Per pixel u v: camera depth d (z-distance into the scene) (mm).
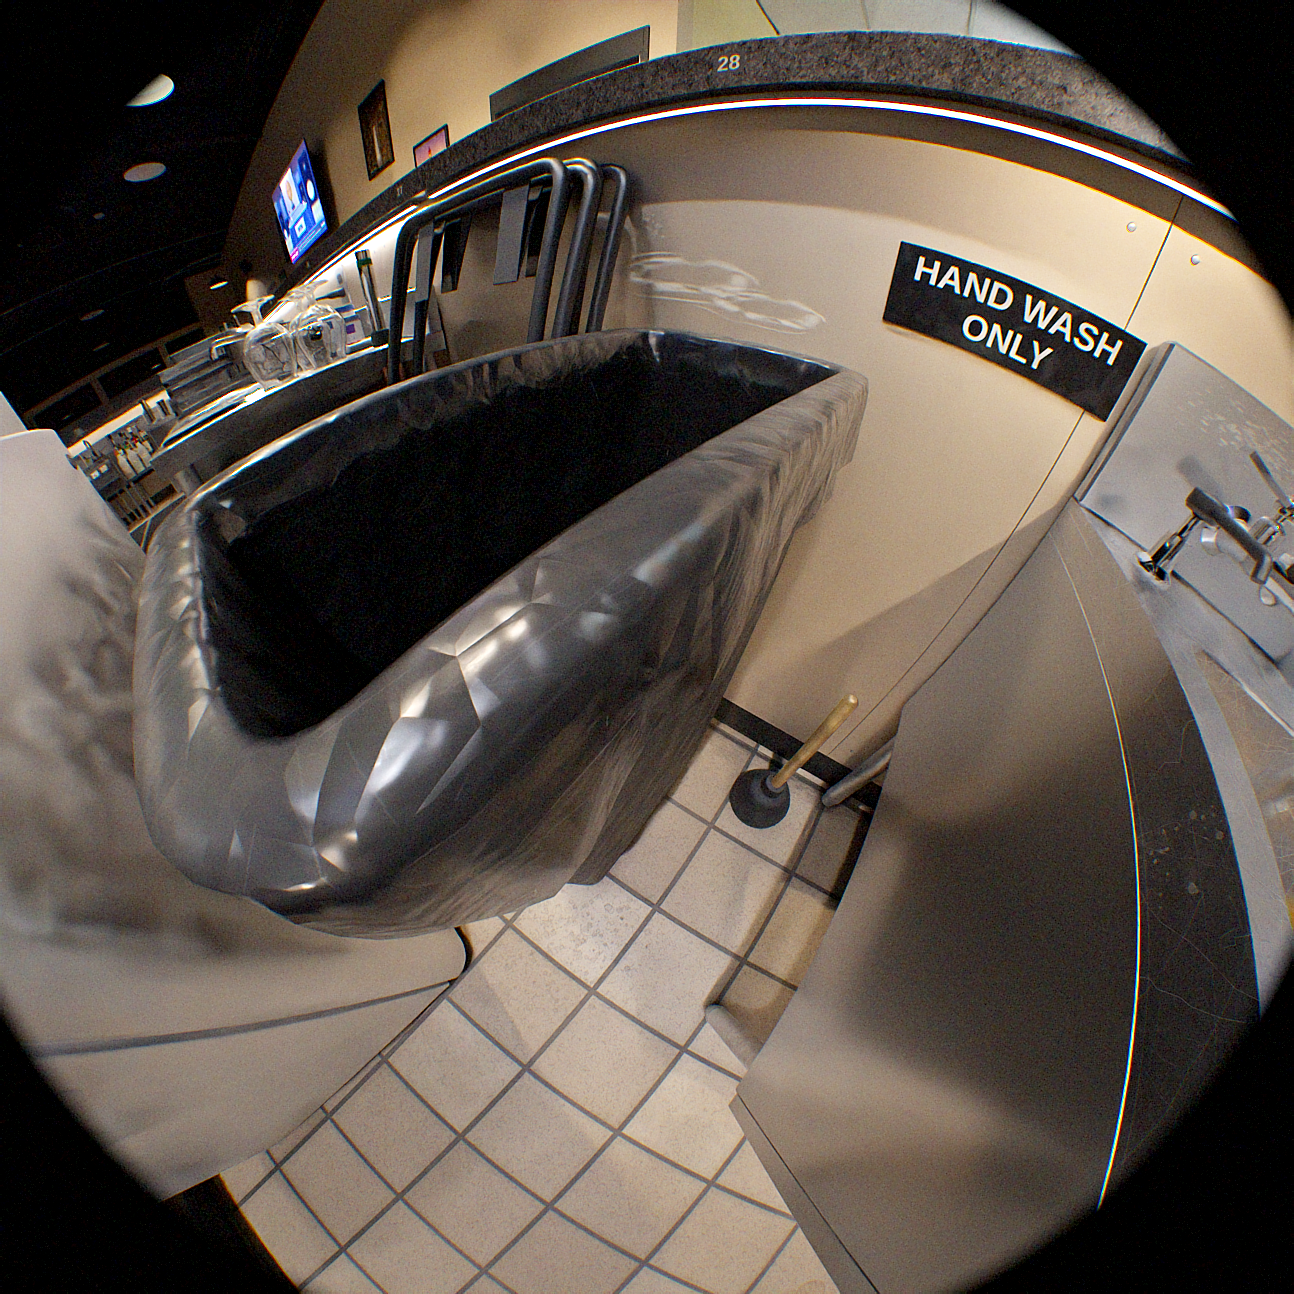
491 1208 225
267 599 172
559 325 330
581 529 84
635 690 86
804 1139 121
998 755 229
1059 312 141
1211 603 135
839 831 716
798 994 285
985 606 357
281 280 3388
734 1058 437
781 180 199
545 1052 444
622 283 366
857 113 121
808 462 145
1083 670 162
